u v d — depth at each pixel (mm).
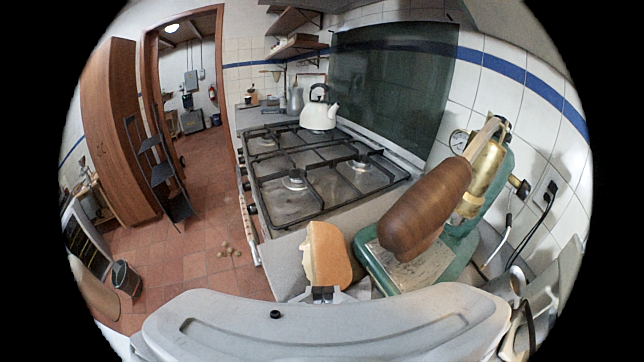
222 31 951
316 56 955
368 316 66
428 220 75
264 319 63
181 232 1142
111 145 481
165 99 2522
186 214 1179
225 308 64
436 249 236
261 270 1036
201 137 3078
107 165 496
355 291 191
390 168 597
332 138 737
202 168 2037
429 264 214
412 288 183
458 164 82
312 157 619
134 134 781
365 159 583
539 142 145
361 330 55
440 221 76
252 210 464
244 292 877
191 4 497
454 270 200
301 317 68
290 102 975
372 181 518
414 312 61
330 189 471
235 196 1635
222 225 1307
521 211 230
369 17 480
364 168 573
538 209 168
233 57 1211
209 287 835
